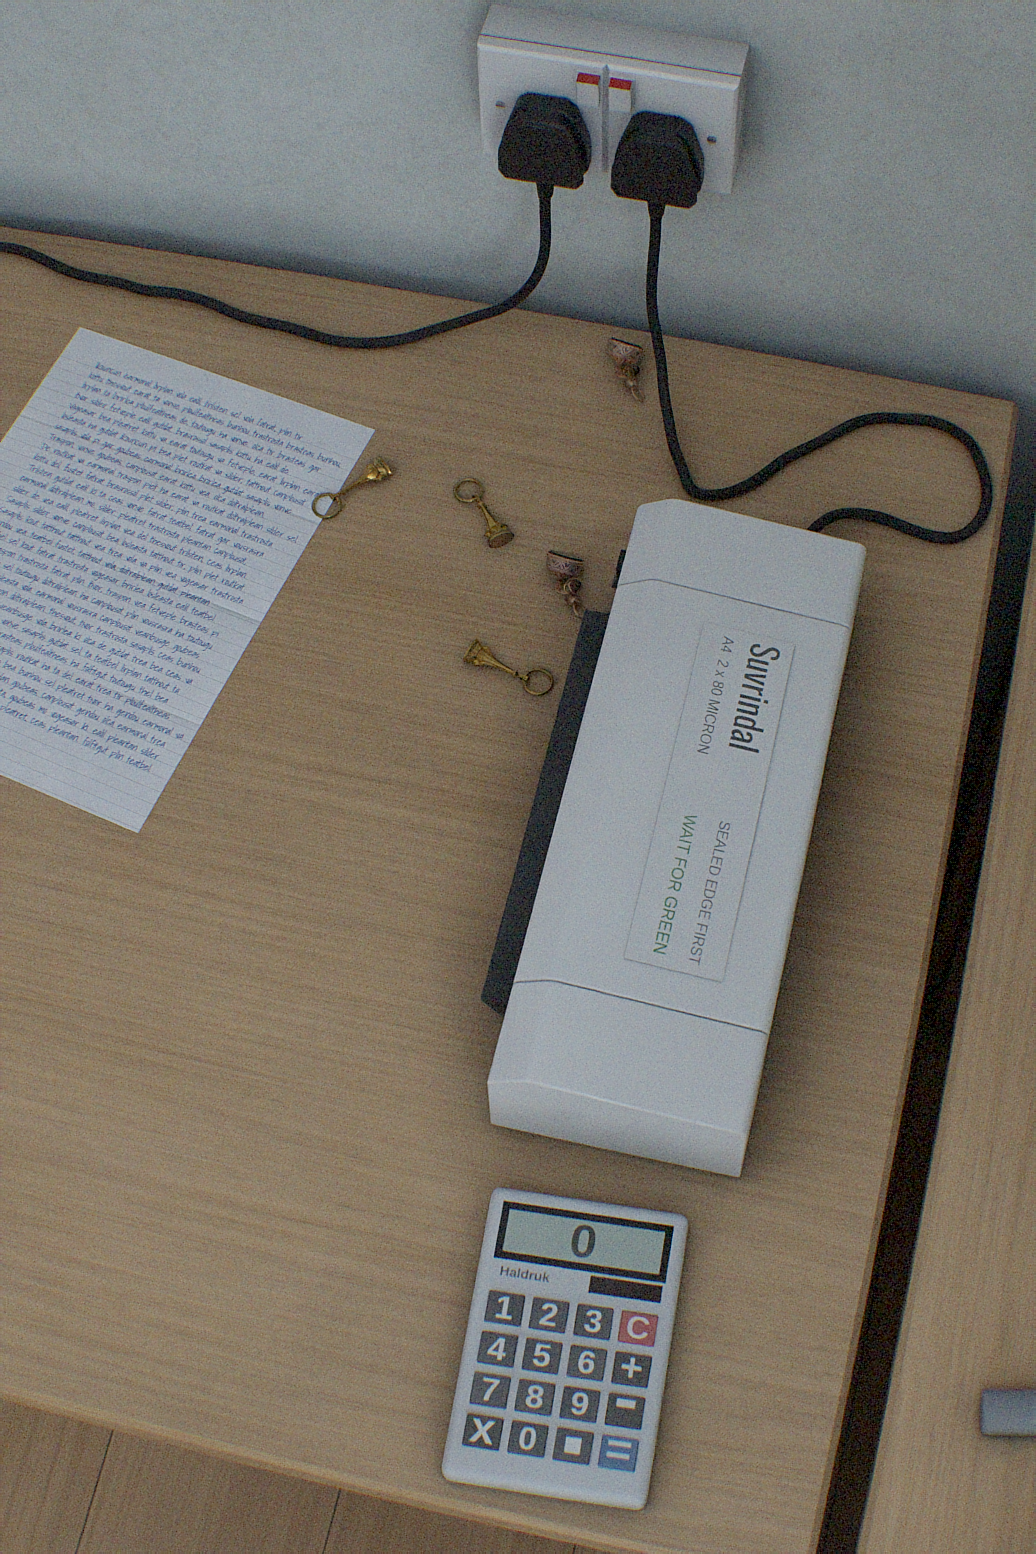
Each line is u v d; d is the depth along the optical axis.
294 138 1.440
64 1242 1.199
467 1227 1.202
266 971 1.274
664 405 1.429
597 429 1.448
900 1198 1.976
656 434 1.446
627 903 1.210
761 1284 1.185
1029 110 1.279
